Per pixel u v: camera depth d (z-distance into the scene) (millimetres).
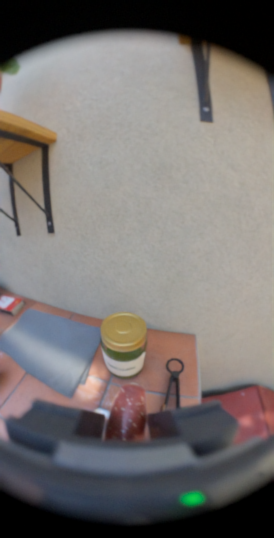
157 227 221
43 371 206
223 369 352
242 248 194
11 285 435
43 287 373
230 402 322
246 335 270
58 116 149
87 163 194
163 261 246
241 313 248
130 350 166
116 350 165
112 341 165
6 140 119
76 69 84
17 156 188
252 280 211
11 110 135
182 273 247
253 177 136
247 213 166
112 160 184
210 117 109
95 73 91
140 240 239
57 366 221
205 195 176
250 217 167
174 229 215
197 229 205
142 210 214
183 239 219
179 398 159
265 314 231
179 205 195
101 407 164
